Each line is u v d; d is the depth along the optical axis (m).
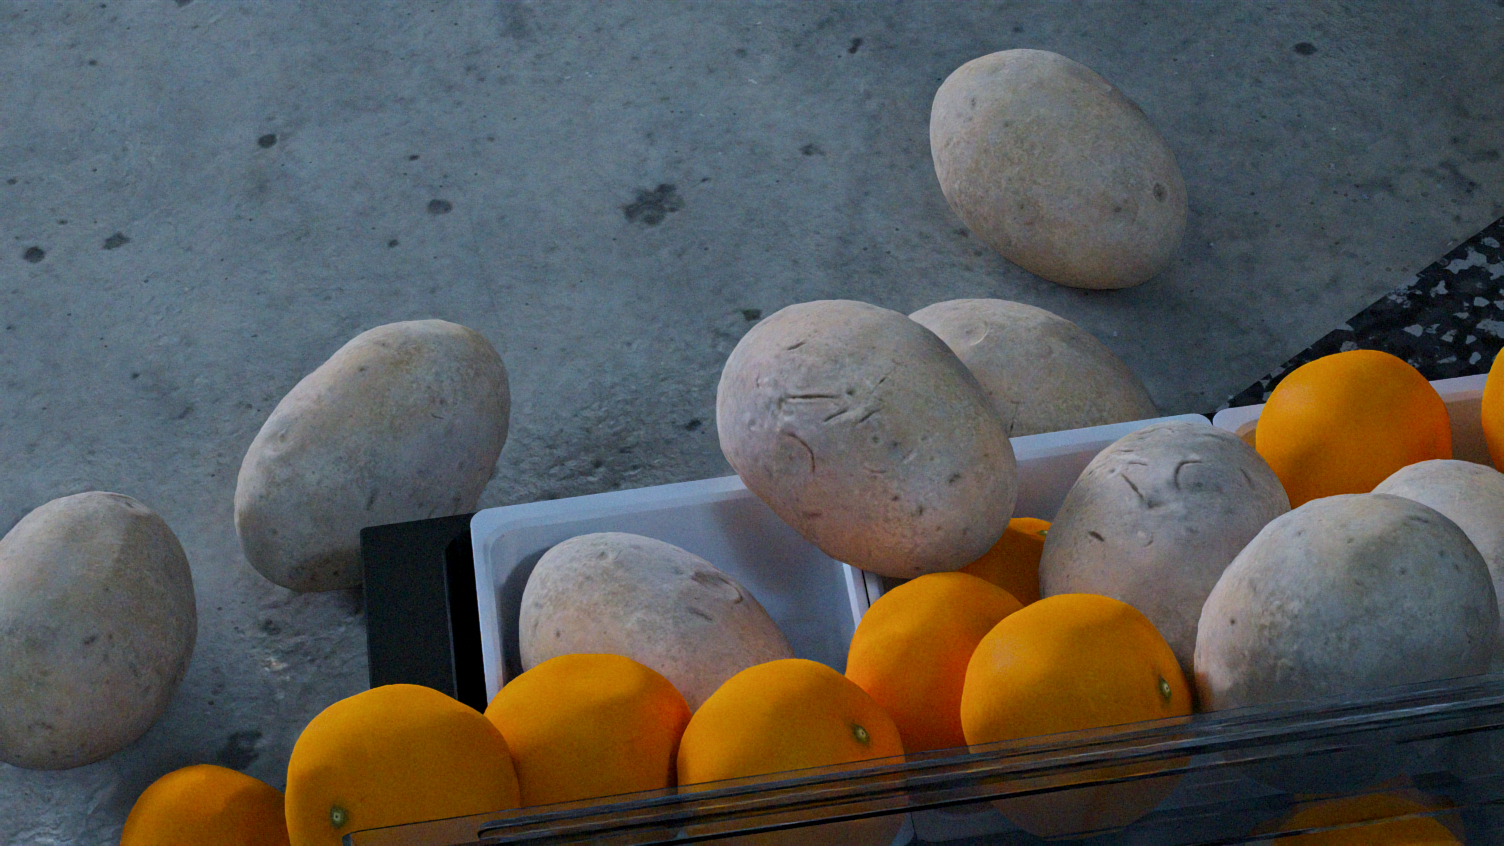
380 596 0.980
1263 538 0.830
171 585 1.042
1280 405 0.971
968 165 1.150
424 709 0.859
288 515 1.056
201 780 0.971
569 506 0.999
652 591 0.944
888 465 0.926
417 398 1.060
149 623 1.026
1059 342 1.061
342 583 1.074
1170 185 1.139
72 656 1.008
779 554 1.009
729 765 0.857
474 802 0.851
